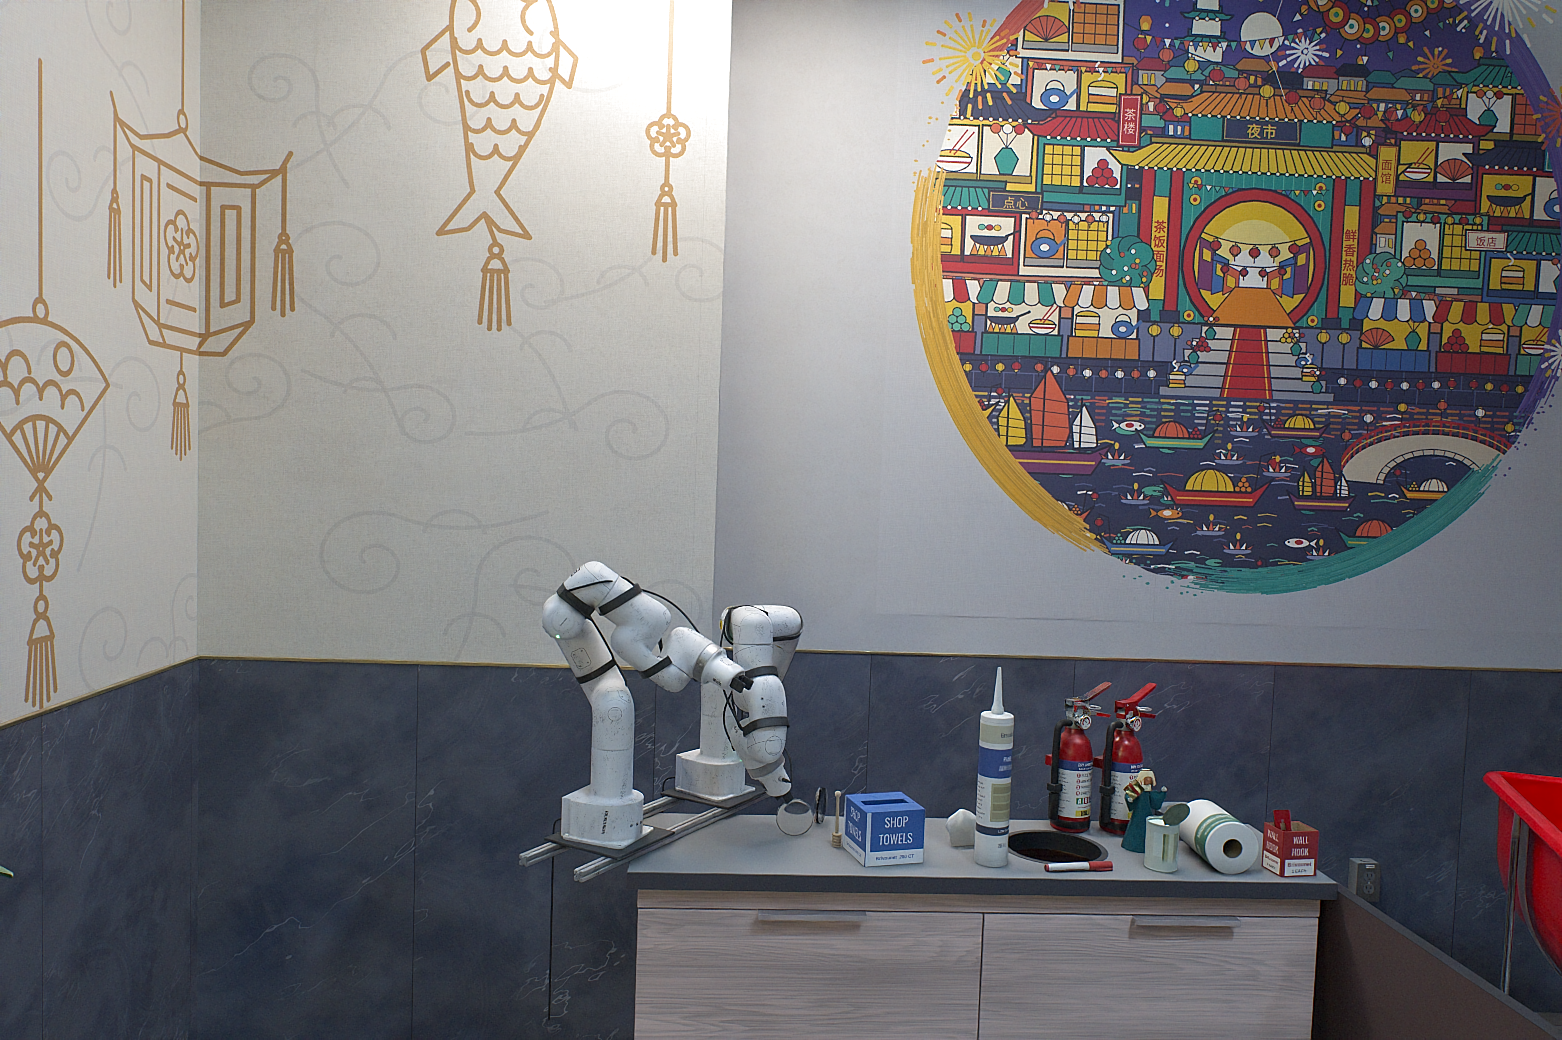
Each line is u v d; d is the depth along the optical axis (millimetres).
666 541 2830
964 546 3224
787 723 2114
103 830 2362
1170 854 2073
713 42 2766
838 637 3221
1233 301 3223
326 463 2777
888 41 3132
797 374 3172
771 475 3185
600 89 2759
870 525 3207
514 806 2838
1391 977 1910
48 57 2105
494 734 2825
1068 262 3192
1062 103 3166
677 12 2757
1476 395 3275
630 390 2804
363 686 2801
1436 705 3312
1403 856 3333
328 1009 2844
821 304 3164
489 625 2820
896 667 3223
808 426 3182
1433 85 3217
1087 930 2054
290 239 2742
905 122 3147
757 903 2020
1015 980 2053
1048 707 3252
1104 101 3171
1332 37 3194
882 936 2035
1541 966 3375
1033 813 3268
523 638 2826
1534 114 3236
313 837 2817
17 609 2064
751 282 3151
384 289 2760
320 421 2770
